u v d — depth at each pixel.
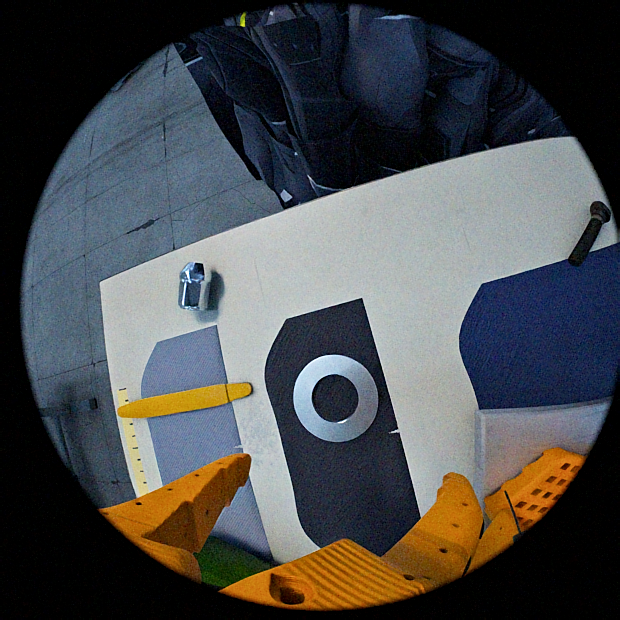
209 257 0.204
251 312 0.193
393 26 0.154
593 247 0.156
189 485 0.068
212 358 0.193
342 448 0.170
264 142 0.335
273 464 0.177
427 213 0.179
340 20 0.167
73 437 1.088
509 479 0.137
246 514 0.175
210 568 0.133
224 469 0.081
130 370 0.205
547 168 0.167
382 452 0.165
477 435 0.151
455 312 0.169
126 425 0.200
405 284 0.176
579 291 0.155
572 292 0.156
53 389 1.143
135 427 0.199
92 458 1.054
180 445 0.190
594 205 0.149
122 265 1.133
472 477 0.154
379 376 0.171
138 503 0.056
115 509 0.050
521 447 0.139
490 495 0.138
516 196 0.170
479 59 0.163
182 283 0.182
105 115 1.326
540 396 0.152
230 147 1.104
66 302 1.181
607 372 0.144
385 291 0.178
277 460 0.177
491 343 0.162
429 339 0.169
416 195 0.182
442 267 0.173
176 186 1.130
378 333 0.175
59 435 1.033
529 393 0.154
